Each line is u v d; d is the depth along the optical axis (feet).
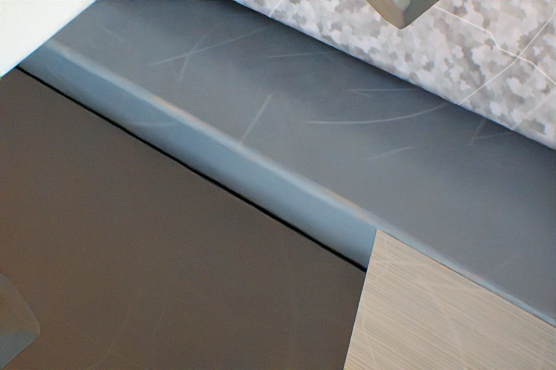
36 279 0.664
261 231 0.712
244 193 0.763
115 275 0.671
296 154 0.746
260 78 0.821
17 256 0.680
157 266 0.680
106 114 0.832
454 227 0.693
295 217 0.738
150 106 0.795
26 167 0.753
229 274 0.678
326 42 0.816
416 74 0.769
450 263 0.668
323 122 0.779
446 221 0.697
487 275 0.658
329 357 0.626
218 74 0.822
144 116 0.803
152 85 0.805
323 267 0.688
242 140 0.756
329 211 0.715
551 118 0.711
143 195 0.735
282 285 0.672
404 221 0.695
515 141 0.774
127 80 0.810
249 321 0.646
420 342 0.615
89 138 0.784
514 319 0.634
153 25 0.876
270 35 0.873
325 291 0.670
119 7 0.896
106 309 0.647
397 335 0.619
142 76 0.814
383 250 0.677
